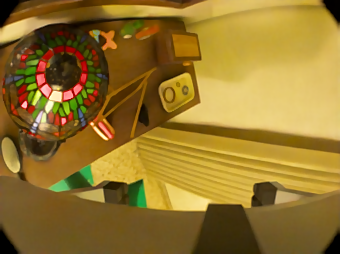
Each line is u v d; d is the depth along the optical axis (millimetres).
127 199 101
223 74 964
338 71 490
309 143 736
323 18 431
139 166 1761
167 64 734
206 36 923
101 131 525
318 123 665
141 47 627
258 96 869
